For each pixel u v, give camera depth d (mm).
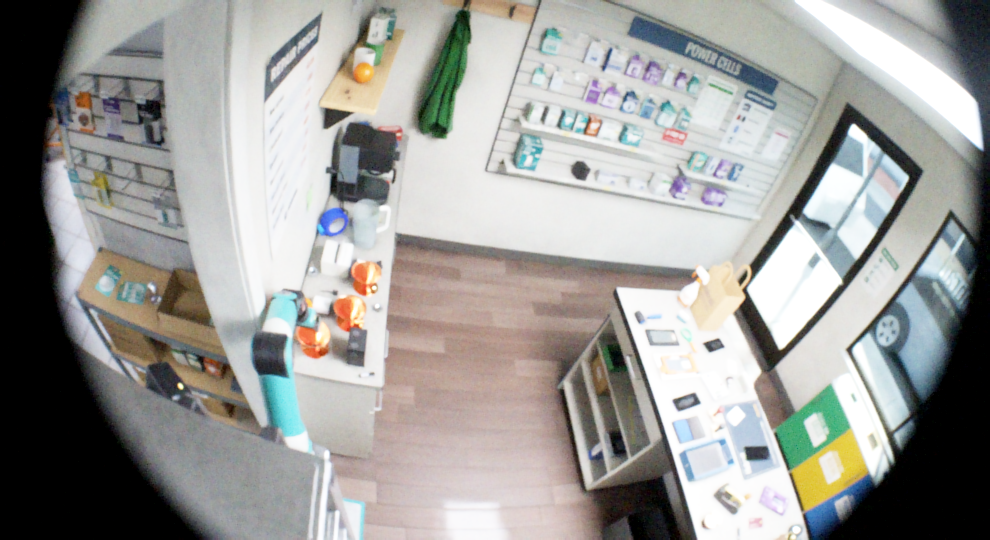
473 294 2948
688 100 2700
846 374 2158
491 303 2928
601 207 3166
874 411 1776
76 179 850
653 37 2407
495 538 1569
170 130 570
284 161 1036
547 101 2602
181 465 311
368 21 2084
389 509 1561
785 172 3226
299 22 887
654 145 2879
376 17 1781
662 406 1482
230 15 490
